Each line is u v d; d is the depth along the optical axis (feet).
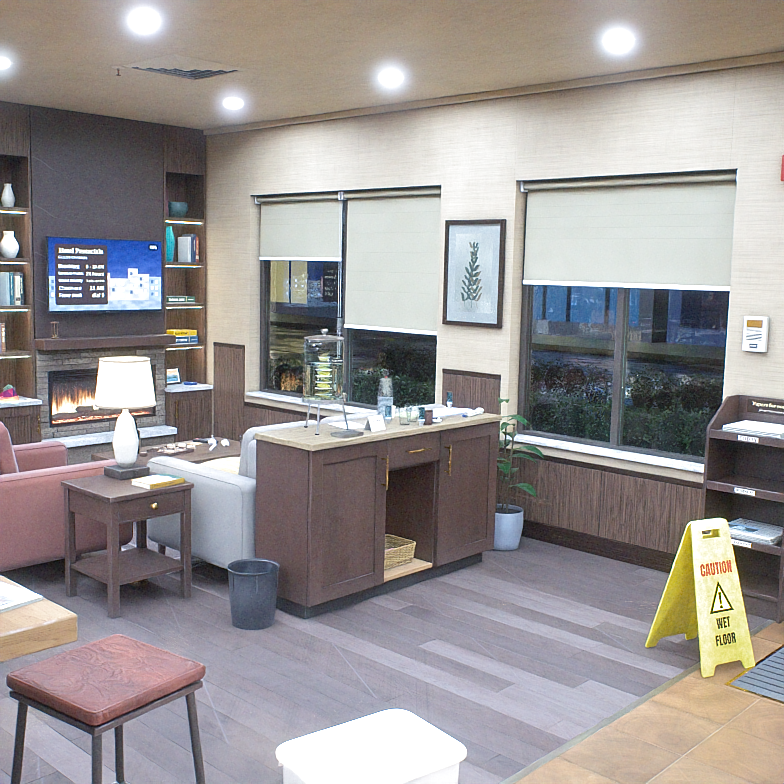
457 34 14.924
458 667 13.244
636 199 17.881
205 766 10.482
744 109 16.087
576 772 10.536
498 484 20.195
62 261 23.311
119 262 24.425
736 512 16.641
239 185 25.435
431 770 7.354
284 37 15.386
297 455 14.601
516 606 15.708
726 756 10.964
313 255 24.050
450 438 16.726
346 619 14.950
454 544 17.146
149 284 25.119
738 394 16.485
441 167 20.663
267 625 14.532
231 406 26.333
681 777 10.483
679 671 13.284
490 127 19.699
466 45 15.642
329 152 23.000
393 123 21.522
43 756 10.611
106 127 24.077
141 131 24.796
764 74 15.819
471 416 17.445
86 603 15.385
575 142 18.355
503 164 19.542
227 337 26.268
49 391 23.637
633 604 15.933
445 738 7.832
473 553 17.537
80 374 24.284
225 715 11.676
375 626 14.687
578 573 17.507
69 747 10.821
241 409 26.037
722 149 16.395
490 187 19.808
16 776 7.778
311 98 20.919
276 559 15.130
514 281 19.662
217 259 26.323
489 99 19.665
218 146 25.932
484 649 13.897
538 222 19.396
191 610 15.181
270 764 10.554
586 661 13.552
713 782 10.395
